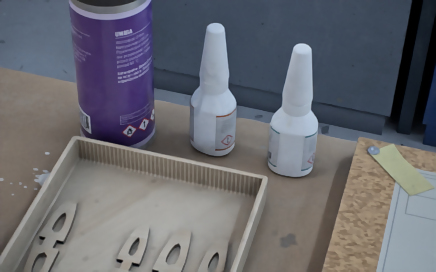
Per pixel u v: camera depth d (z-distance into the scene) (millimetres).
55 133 595
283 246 523
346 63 1813
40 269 499
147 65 546
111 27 511
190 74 1955
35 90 630
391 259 493
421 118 1961
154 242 518
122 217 532
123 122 560
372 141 571
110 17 506
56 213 529
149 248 514
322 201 553
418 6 2318
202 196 548
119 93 544
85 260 505
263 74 1895
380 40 1753
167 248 511
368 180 543
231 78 1928
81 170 563
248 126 606
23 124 601
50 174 533
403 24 1713
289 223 538
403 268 488
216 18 1837
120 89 542
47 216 531
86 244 515
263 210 546
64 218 530
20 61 2082
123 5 505
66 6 2269
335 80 1849
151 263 505
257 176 538
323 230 534
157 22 1888
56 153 580
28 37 2159
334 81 1852
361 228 512
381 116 1879
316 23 1772
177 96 1996
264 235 530
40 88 632
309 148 552
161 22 1885
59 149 583
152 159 553
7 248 487
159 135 597
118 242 517
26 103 619
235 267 482
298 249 522
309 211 546
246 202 545
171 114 614
